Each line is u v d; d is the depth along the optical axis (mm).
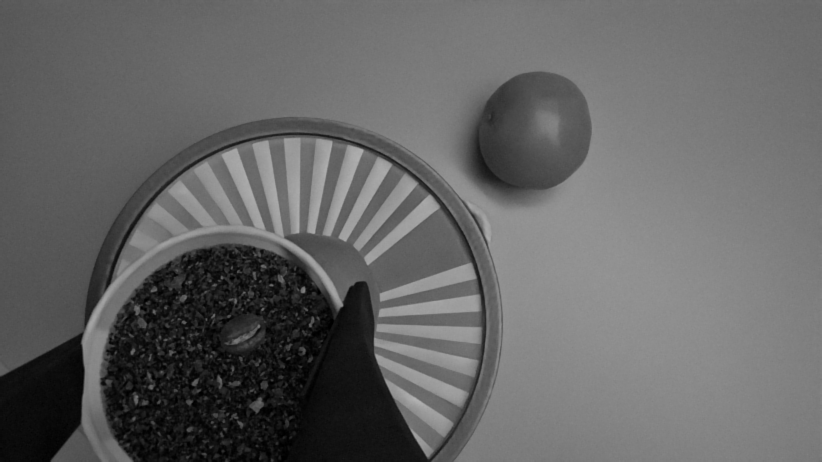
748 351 379
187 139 392
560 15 396
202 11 398
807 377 378
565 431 377
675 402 377
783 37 394
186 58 396
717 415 377
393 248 316
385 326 313
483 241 306
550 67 394
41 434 142
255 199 318
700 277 383
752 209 386
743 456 375
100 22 398
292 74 395
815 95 391
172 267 175
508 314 382
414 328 312
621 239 385
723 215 386
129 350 169
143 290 173
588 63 394
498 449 376
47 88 395
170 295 172
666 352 380
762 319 381
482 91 393
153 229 315
